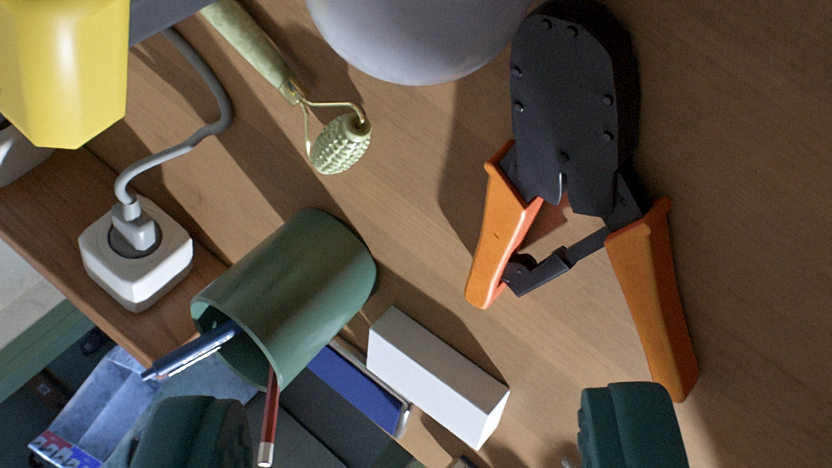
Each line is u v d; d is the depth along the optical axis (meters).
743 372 0.427
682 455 0.110
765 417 0.437
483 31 0.288
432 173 0.485
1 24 0.296
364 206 0.550
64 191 0.747
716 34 0.324
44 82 0.313
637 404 0.115
